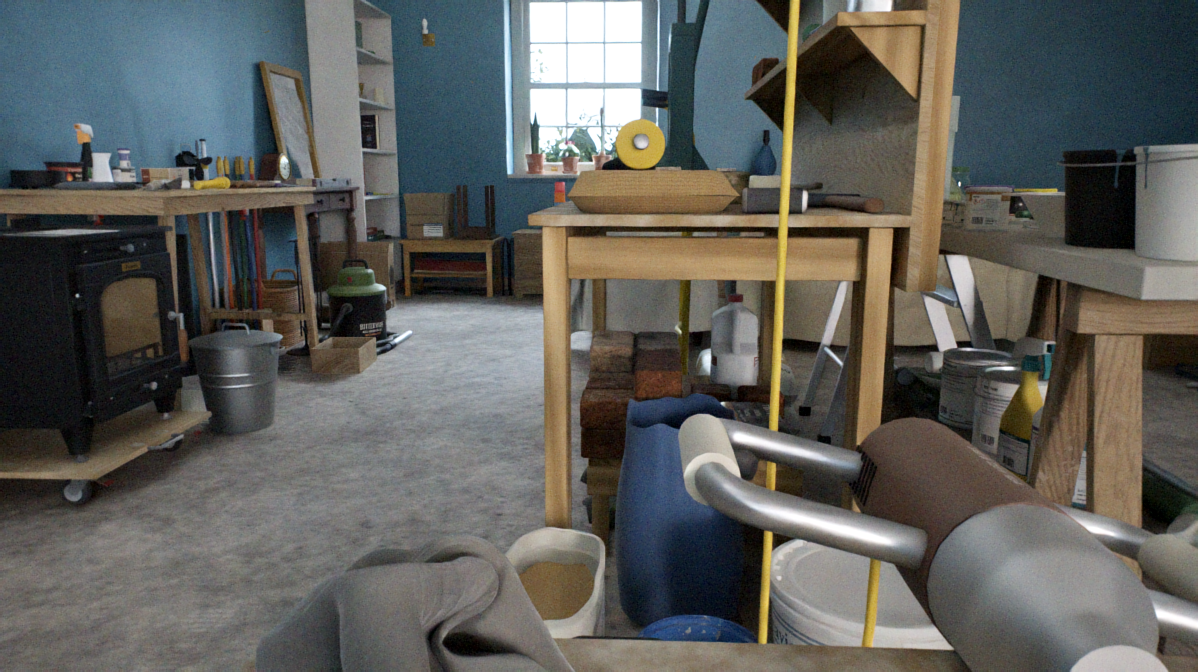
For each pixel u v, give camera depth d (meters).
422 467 2.588
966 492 0.494
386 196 6.113
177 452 2.732
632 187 1.399
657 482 1.605
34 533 2.131
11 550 2.038
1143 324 1.190
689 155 2.207
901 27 1.308
